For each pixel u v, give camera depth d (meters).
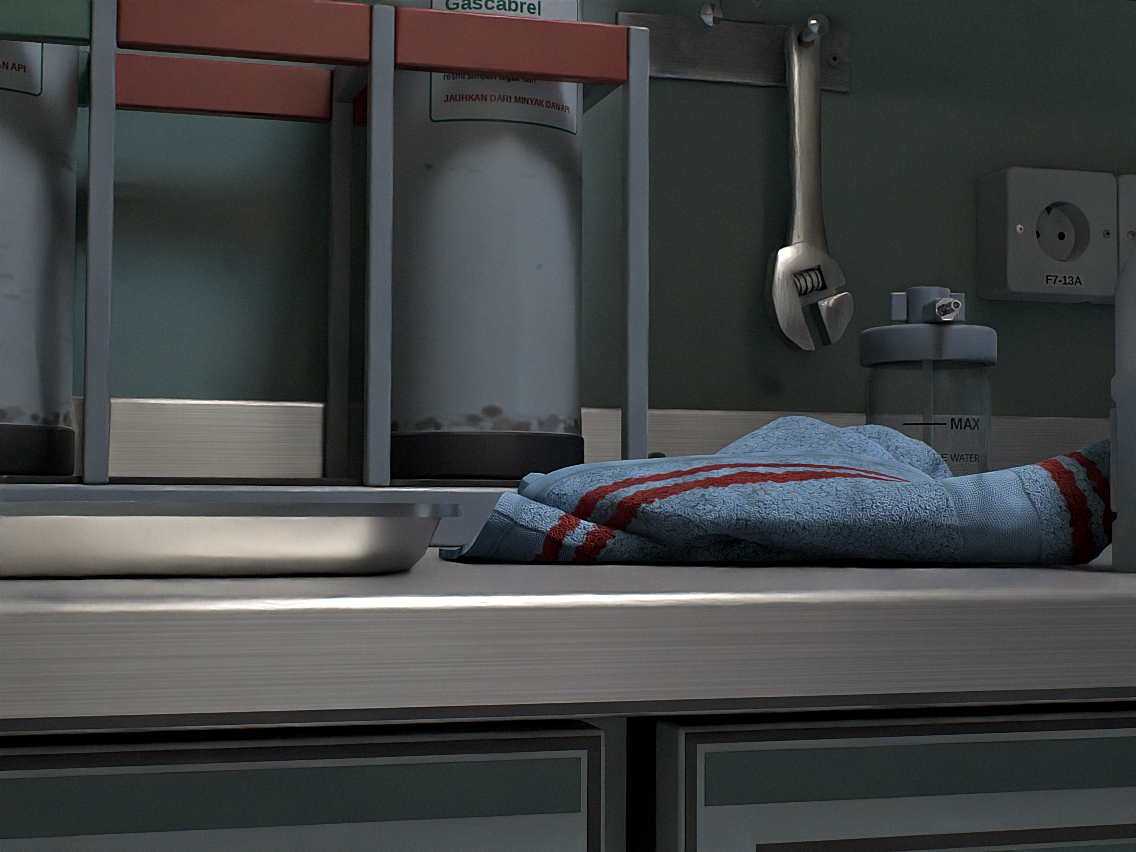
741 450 0.689
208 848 0.415
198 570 0.494
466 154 0.883
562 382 0.901
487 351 0.879
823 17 1.055
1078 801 0.481
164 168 0.995
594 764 0.442
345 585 0.459
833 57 1.107
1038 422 1.115
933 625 0.457
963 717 0.473
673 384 1.076
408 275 0.893
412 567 0.587
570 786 0.440
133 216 0.989
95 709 0.397
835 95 1.115
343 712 0.412
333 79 0.980
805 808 0.458
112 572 0.487
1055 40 1.162
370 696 0.415
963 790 0.470
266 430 0.977
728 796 0.451
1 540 0.473
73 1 0.811
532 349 0.887
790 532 0.596
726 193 1.091
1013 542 0.598
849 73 1.113
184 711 0.403
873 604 0.453
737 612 0.442
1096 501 0.604
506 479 0.879
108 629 0.399
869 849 0.462
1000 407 1.139
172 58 0.955
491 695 0.423
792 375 1.099
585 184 1.065
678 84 1.085
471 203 0.882
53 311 0.843
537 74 0.874
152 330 0.989
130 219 0.988
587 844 0.440
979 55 1.146
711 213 1.088
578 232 0.922
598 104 1.070
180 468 0.963
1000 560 0.607
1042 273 1.107
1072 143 1.163
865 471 0.629
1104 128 1.170
